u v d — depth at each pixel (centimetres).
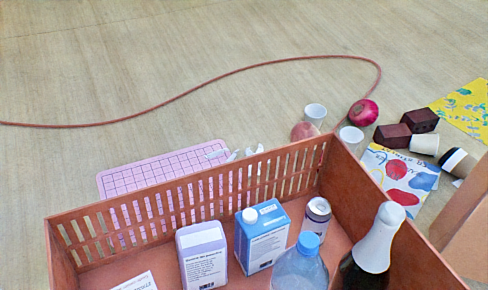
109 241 97.4
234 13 167.6
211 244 76.7
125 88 135.6
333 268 91.9
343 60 145.8
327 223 87.9
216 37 156.1
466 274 91.3
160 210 102.7
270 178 93.9
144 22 162.7
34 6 168.3
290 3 172.5
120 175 110.3
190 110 128.5
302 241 59.7
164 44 152.8
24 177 110.4
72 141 119.2
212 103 130.7
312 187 103.6
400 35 155.4
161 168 112.0
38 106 129.2
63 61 144.9
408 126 119.4
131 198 80.3
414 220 101.5
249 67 142.4
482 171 80.1
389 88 135.2
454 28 157.3
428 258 73.2
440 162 109.6
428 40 152.7
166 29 159.6
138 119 125.6
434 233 96.4
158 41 154.1
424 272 75.3
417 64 143.4
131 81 138.1
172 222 100.3
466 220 79.1
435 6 167.9
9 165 113.2
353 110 120.5
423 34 155.4
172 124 124.2
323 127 123.2
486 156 79.1
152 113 127.5
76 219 78.7
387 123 124.2
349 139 117.6
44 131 121.9
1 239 98.3
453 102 130.0
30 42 152.0
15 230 99.8
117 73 140.9
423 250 73.7
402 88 135.1
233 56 148.0
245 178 90.2
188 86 136.5
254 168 88.9
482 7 166.0
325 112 119.5
